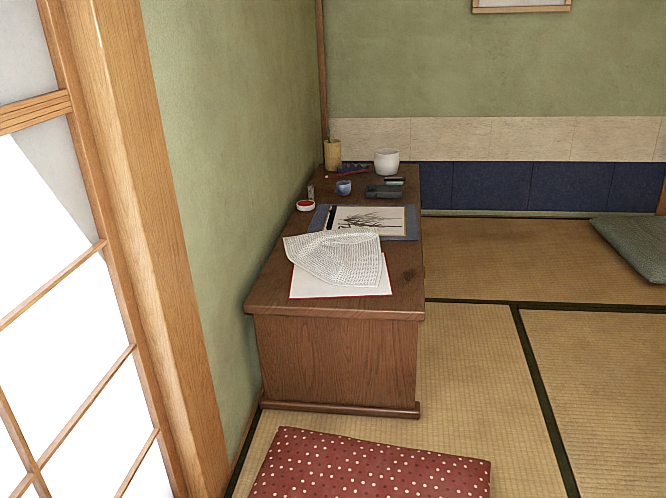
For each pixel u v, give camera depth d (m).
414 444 1.361
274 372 1.444
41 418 0.684
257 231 1.513
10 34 0.613
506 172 2.608
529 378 1.573
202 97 1.083
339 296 1.332
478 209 2.720
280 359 1.418
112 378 0.856
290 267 1.493
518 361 1.649
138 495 0.946
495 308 1.932
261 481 1.201
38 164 0.670
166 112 0.922
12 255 0.628
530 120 2.474
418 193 2.004
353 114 2.580
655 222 2.406
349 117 2.590
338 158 2.288
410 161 2.651
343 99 2.553
